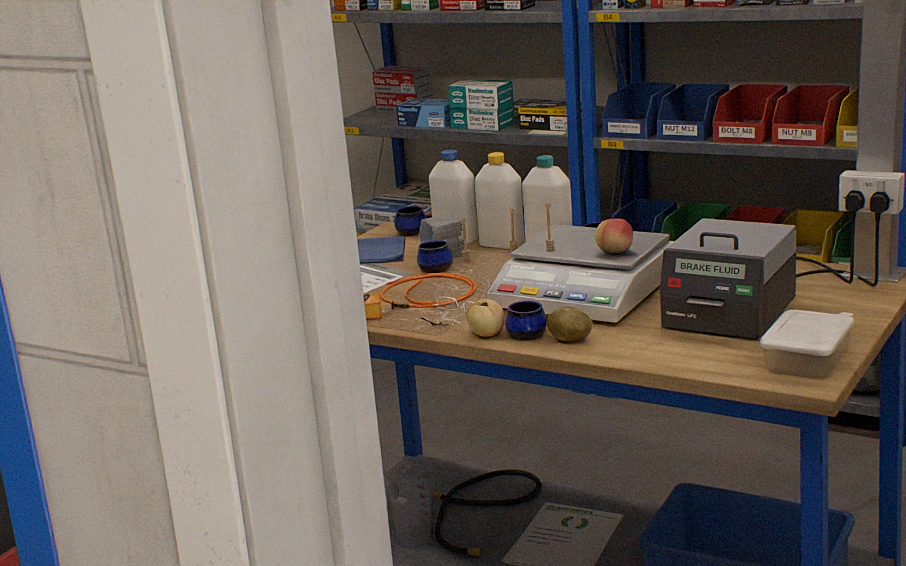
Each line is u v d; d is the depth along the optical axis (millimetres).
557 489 3456
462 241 3212
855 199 2725
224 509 848
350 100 5162
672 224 4265
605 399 4457
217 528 858
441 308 2882
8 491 965
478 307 2675
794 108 4028
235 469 837
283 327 855
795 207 4369
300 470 888
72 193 831
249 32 796
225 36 777
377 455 971
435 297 2952
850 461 3926
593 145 4177
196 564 881
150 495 892
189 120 759
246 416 831
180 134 761
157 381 841
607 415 4339
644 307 2787
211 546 867
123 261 828
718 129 3956
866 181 2729
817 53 4167
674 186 4565
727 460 3985
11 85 825
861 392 4085
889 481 2984
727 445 4076
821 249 4111
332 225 890
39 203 850
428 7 4366
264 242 828
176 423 845
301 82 825
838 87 3976
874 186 2725
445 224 3176
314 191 849
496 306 2685
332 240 872
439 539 3243
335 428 898
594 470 3989
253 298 825
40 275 873
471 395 4578
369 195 5271
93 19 763
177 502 870
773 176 4371
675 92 4161
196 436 839
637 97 4318
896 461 2959
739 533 3055
